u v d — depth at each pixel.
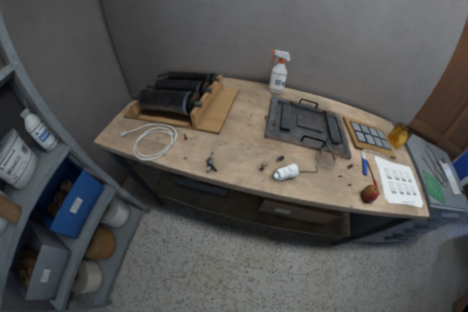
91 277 0.638
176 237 1.131
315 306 0.723
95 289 0.637
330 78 0.728
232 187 0.491
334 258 0.957
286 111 0.659
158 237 1.119
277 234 1.146
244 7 0.576
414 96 0.517
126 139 0.593
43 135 0.394
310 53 0.666
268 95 0.789
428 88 0.418
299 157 0.533
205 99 0.624
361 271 0.825
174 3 0.606
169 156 0.537
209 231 1.174
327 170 0.496
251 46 0.741
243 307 0.785
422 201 0.357
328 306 0.698
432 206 0.330
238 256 1.046
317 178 0.477
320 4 0.448
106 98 1.019
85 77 0.766
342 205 0.410
